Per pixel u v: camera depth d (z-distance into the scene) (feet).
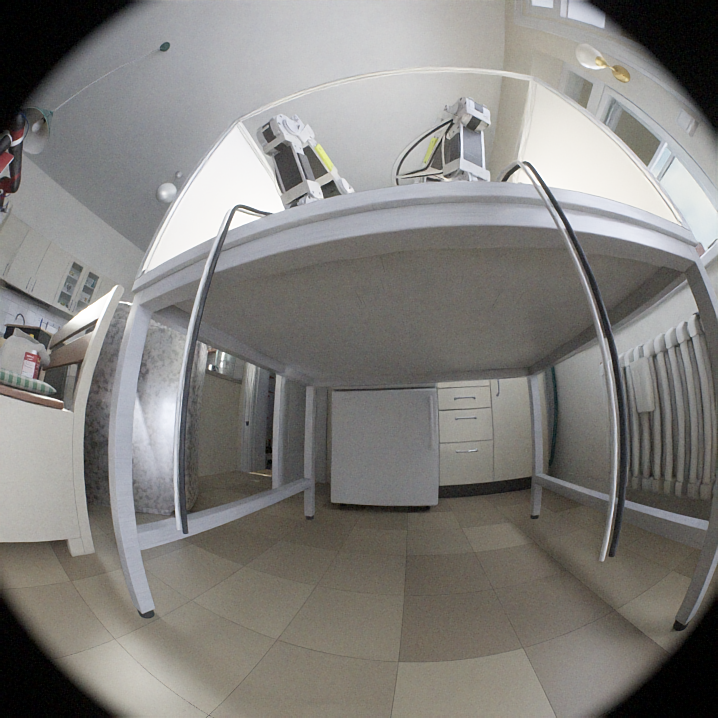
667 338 1.234
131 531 0.904
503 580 1.496
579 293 1.246
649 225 0.507
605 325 0.430
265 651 0.799
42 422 0.864
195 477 3.358
